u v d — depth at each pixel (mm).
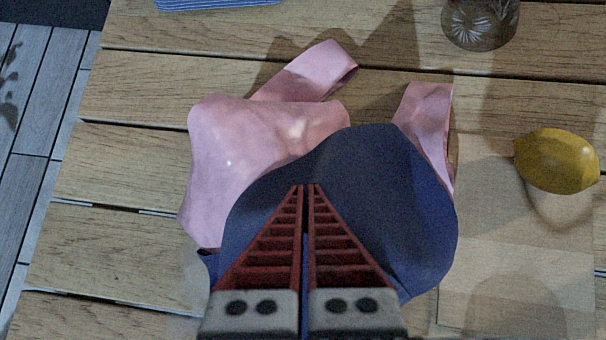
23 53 1405
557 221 365
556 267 355
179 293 391
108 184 430
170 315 387
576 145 330
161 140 437
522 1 439
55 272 411
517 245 364
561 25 419
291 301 87
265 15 463
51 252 417
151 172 428
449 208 301
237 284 100
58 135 1304
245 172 311
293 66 399
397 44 435
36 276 412
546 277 354
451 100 411
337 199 175
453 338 70
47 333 395
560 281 352
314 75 402
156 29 475
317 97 407
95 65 472
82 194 430
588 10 420
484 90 410
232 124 315
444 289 361
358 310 83
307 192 158
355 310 83
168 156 431
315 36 449
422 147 325
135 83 459
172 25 474
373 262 101
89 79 467
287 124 343
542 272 356
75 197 430
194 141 323
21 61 1397
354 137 292
